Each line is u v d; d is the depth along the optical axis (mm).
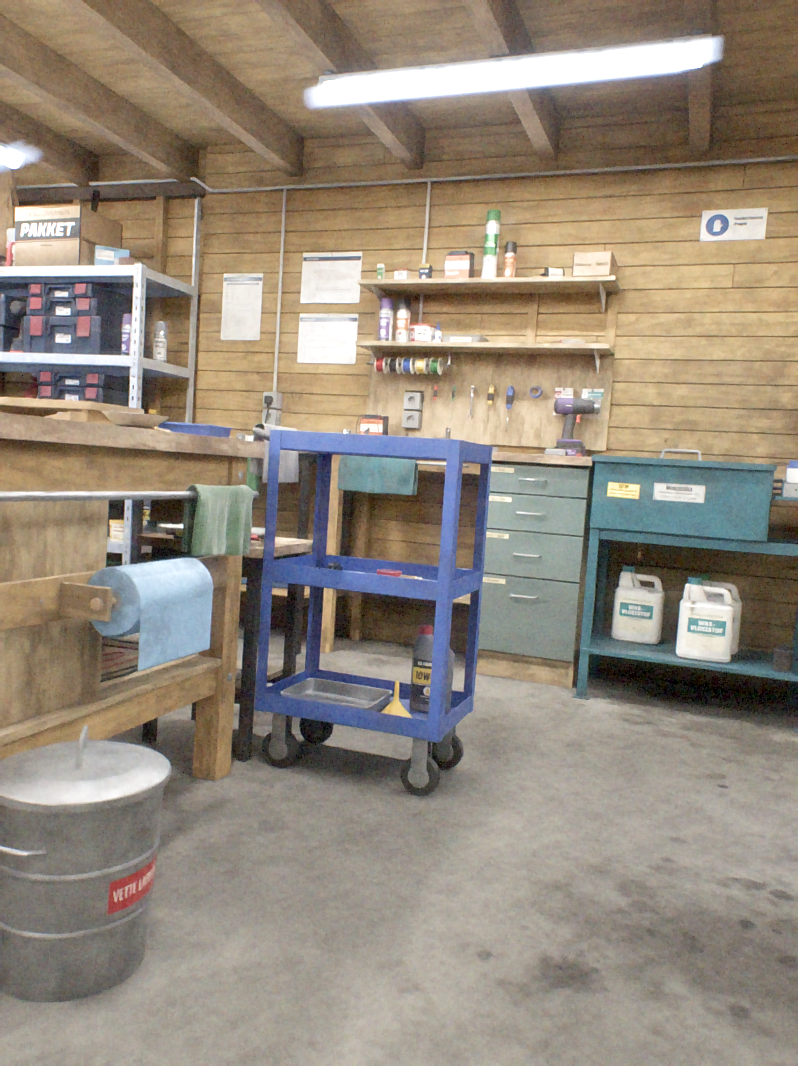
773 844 1991
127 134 3770
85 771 1288
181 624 1662
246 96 3535
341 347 4011
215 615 2108
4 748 1476
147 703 1850
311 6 2744
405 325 3777
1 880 1260
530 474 3320
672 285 3509
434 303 3856
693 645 3093
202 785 2101
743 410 3440
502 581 3378
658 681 3564
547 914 1595
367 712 2117
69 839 1229
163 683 1885
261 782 2145
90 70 3494
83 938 1256
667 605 3573
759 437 3424
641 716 3003
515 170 3705
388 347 3779
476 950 1459
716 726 2946
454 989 1346
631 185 3546
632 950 1496
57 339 4046
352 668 3418
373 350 3817
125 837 1273
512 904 1622
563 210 3644
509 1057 1202
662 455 3070
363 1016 1266
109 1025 1214
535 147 3508
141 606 1537
